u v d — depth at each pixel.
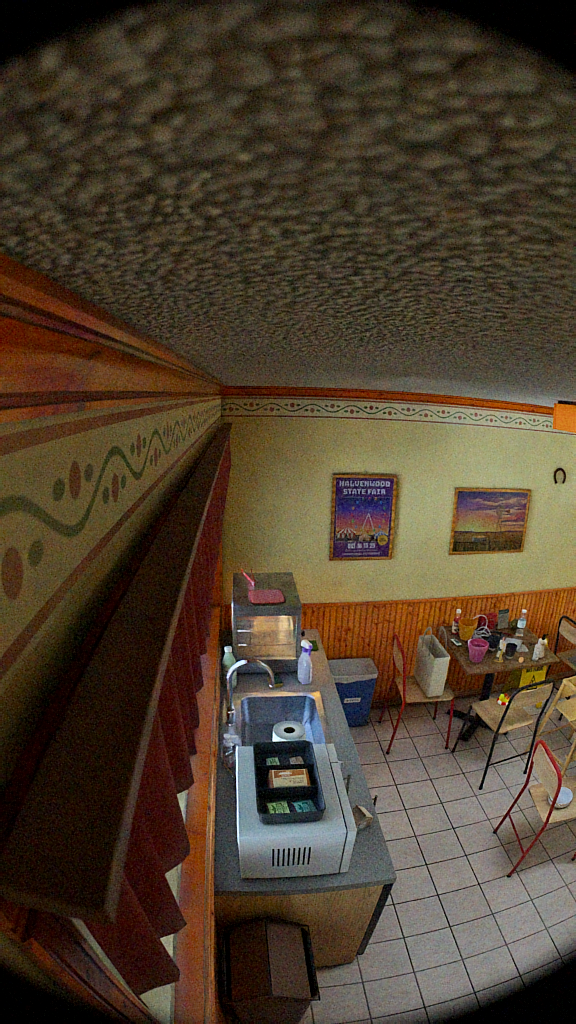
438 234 0.130
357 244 0.151
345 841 1.248
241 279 0.211
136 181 0.094
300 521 3.328
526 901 1.658
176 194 0.106
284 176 0.097
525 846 2.082
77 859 0.143
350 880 1.264
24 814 0.161
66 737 0.222
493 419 3.259
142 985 0.209
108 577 0.473
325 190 0.105
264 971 0.999
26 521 0.274
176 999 0.657
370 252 0.160
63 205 0.101
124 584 0.507
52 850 0.145
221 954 1.123
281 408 3.142
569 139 0.055
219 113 0.065
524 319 0.247
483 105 0.053
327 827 1.251
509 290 0.187
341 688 3.378
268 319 0.337
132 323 0.334
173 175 0.093
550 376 0.615
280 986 0.938
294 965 1.056
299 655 2.622
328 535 3.366
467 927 1.586
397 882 1.997
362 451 3.247
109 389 0.422
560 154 0.062
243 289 0.234
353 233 0.139
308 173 0.094
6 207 0.093
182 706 0.536
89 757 0.209
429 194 0.100
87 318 0.242
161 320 0.329
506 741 3.146
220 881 1.257
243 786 1.436
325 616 3.508
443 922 1.657
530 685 2.509
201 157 0.085
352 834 1.235
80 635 0.373
